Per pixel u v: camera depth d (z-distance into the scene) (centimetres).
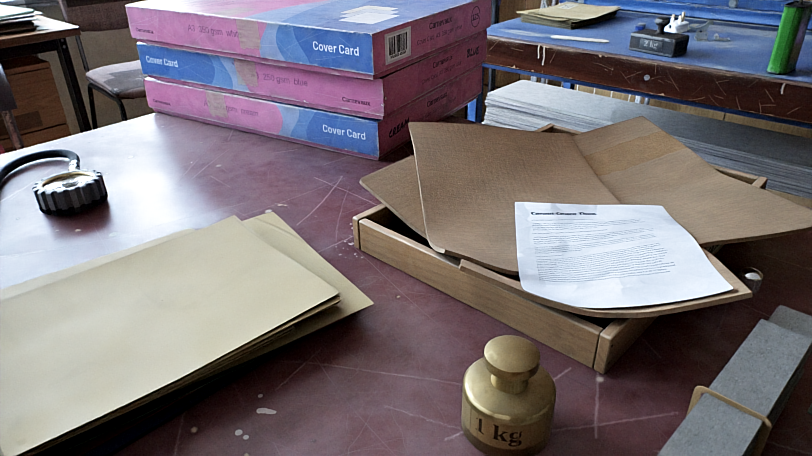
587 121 176.1
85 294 48.3
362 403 41.7
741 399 33.2
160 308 46.5
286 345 45.4
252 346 43.5
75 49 280.2
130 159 81.0
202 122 93.7
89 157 81.9
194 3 88.7
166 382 39.2
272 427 39.9
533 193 64.6
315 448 38.4
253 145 84.8
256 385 43.4
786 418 39.9
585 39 143.1
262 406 41.6
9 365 40.9
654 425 39.5
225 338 43.0
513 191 64.7
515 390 36.7
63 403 37.7
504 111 195.4
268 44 77.3
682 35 129.3
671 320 49.1
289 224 64.4
